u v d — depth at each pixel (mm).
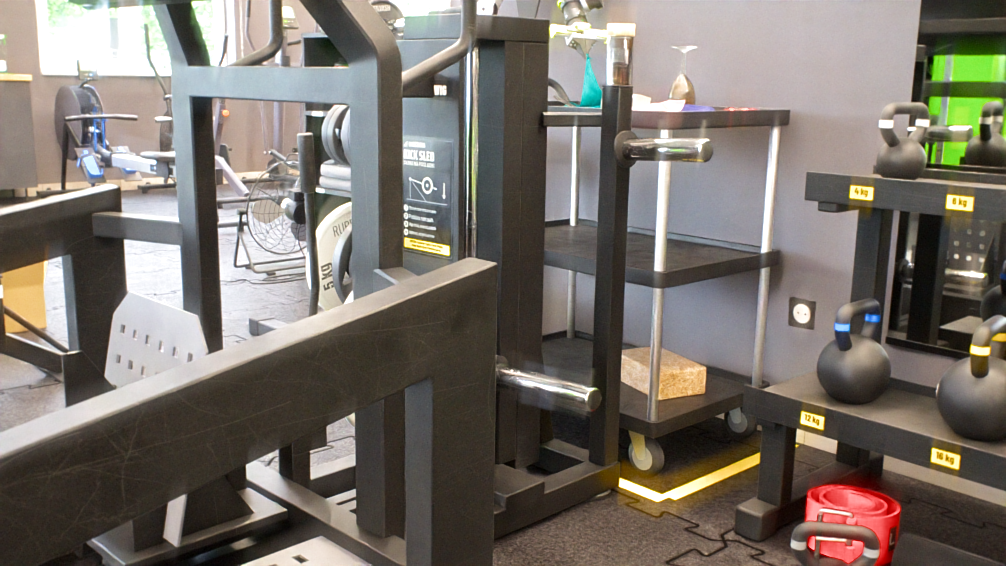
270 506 1779
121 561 1572
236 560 1840
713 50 2716
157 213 6723
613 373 2258
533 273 2199
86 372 1743
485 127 2101
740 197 2714
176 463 1069
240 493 1832
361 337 1220
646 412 2456
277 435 1155
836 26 2446
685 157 2022
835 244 2525
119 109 7866
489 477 1425
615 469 2315
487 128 2097
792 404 2013
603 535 2110
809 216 2568
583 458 2342
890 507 2067
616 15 2948
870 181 2019
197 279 2030
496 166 2094
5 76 6840
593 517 2195
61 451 978
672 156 2043
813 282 2585
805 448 2628
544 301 3334
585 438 2674
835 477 2288
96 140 7785
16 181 7013
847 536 1752
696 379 2581
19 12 7258
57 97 7303
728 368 2818
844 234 2503
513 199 2117
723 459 2543
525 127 2108
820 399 2077
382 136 1547
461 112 1974
